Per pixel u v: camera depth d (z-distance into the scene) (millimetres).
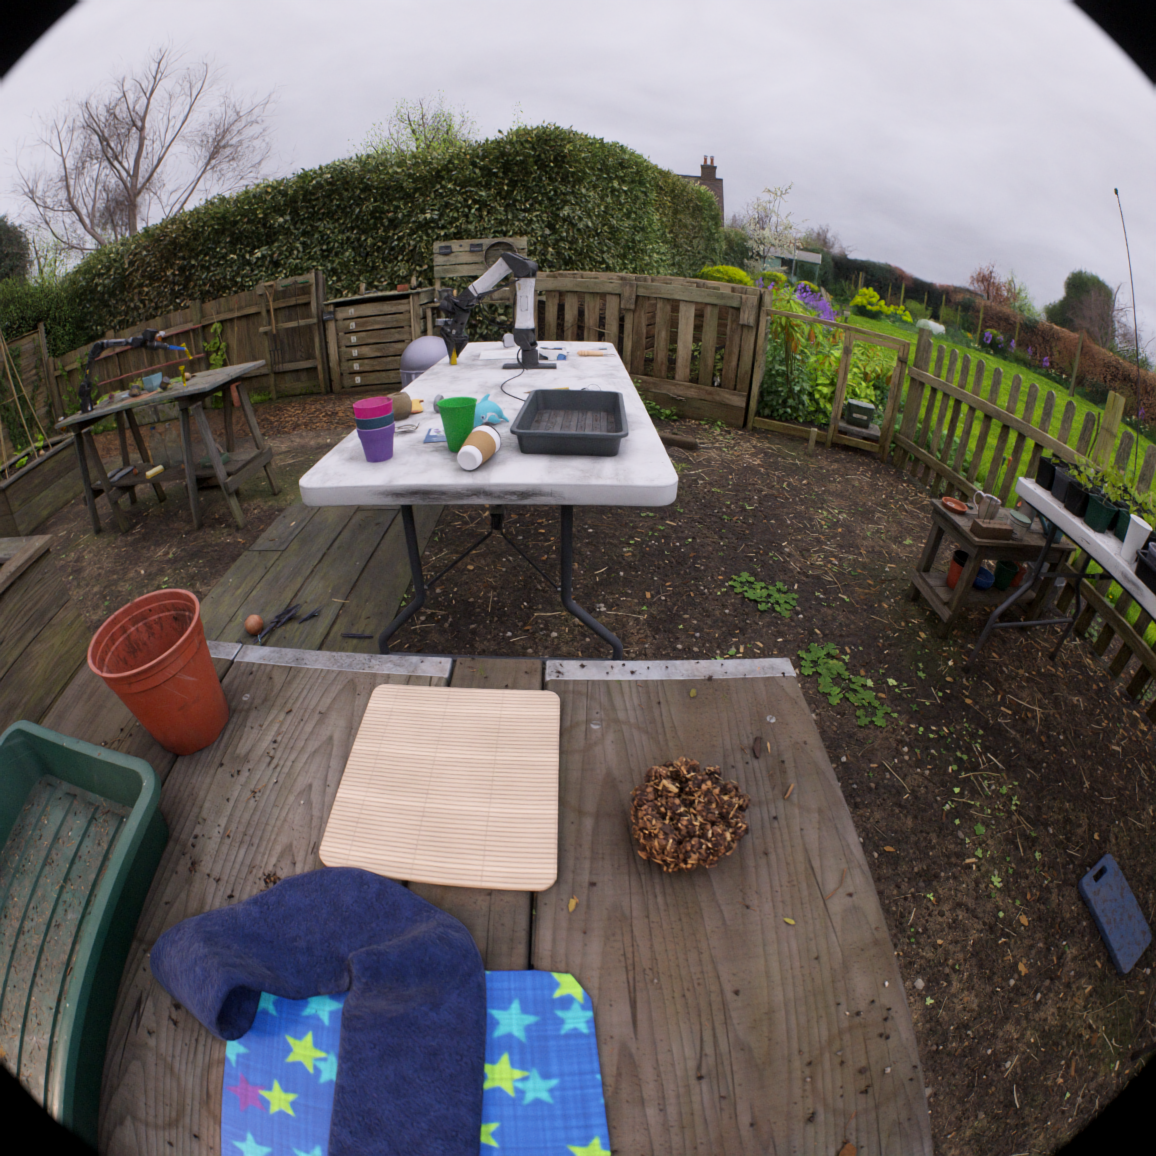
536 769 347
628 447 1087
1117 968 433
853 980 204
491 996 211
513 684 423
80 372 4266
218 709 346
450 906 259
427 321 4381
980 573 1763
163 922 203
